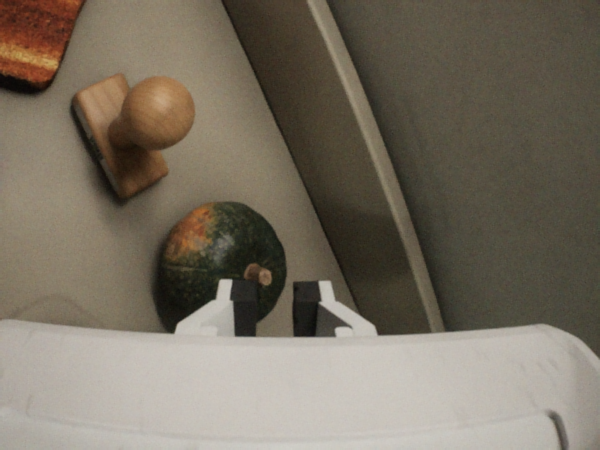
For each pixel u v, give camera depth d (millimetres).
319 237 321
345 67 240
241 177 276
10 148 180
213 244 208
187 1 247
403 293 301
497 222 242
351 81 243
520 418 93
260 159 286
